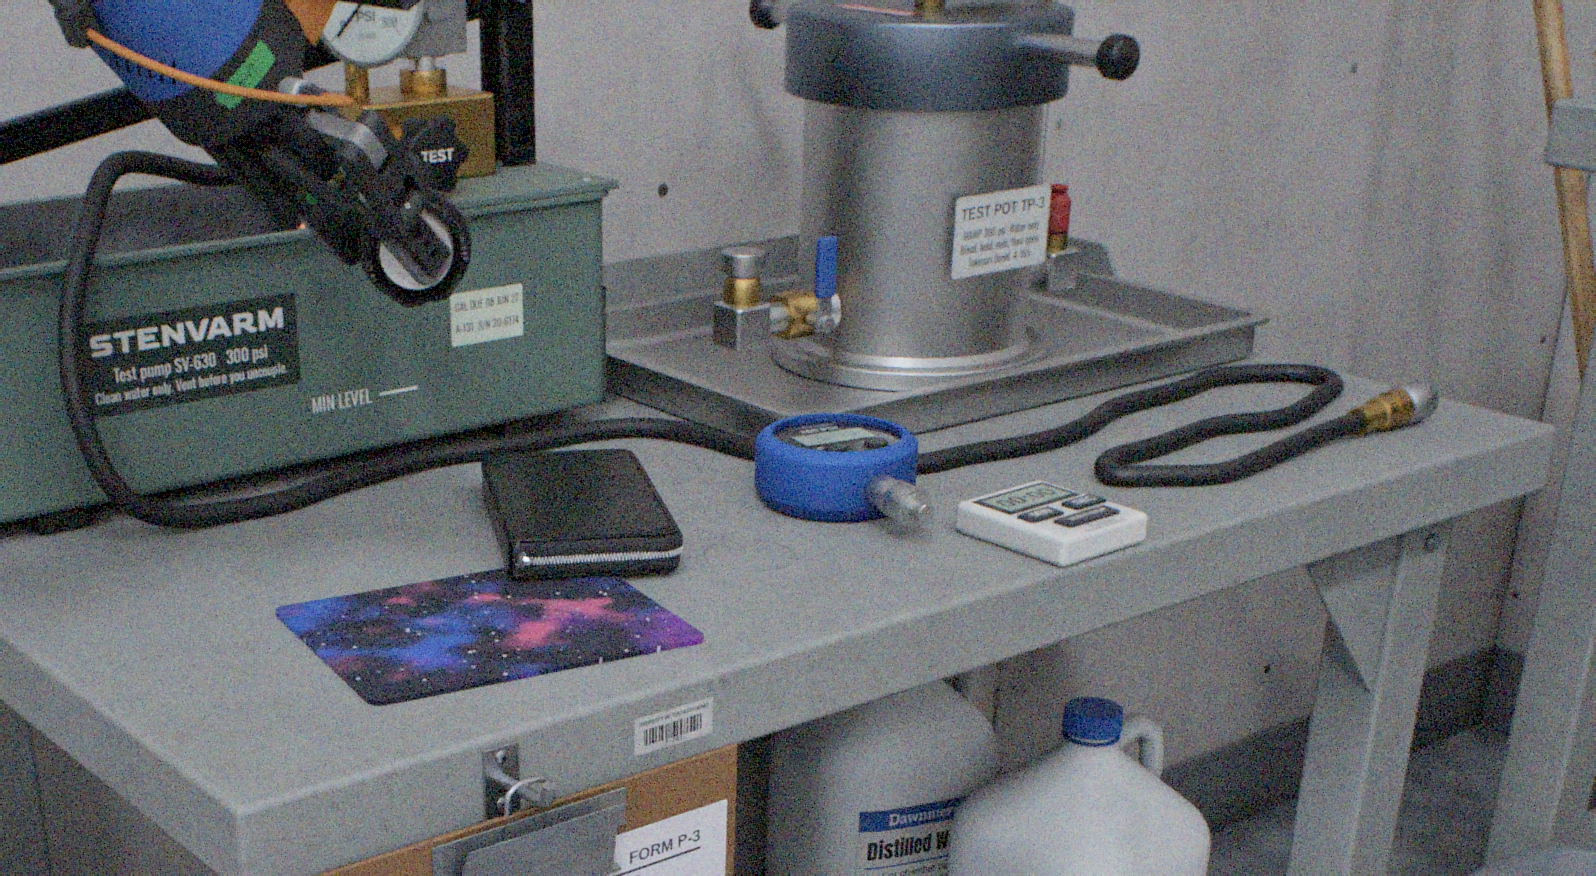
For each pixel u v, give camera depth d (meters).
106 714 0.943
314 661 0.992
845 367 1.403
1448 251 2.181
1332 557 1.315
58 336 1.081
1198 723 2.229
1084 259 1.603
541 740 0.935
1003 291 1.401
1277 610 2.238
